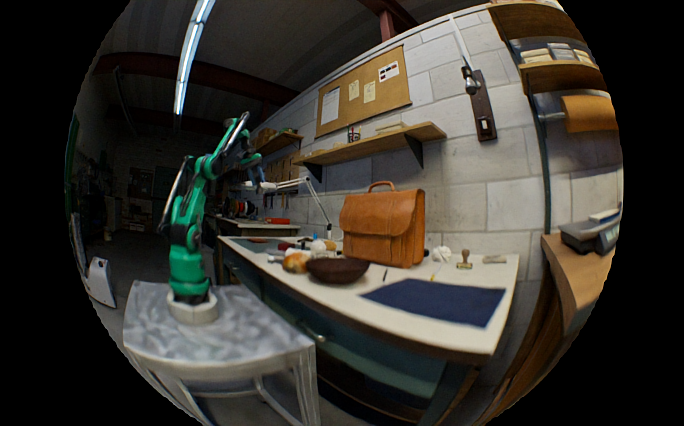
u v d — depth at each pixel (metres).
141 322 0.209
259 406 0.505
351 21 1.937
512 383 0.298
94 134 1.771
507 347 0.546
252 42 2.172
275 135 2.008
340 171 1.561
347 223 0.883
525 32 0.554
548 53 0.400
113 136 3.185
